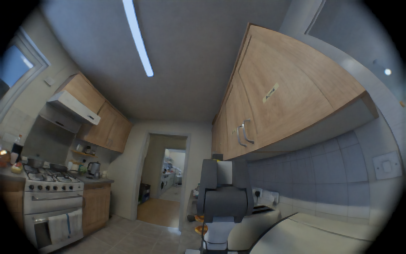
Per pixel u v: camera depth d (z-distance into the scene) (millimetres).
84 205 460
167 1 298
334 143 207
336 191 139
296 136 216
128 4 237
